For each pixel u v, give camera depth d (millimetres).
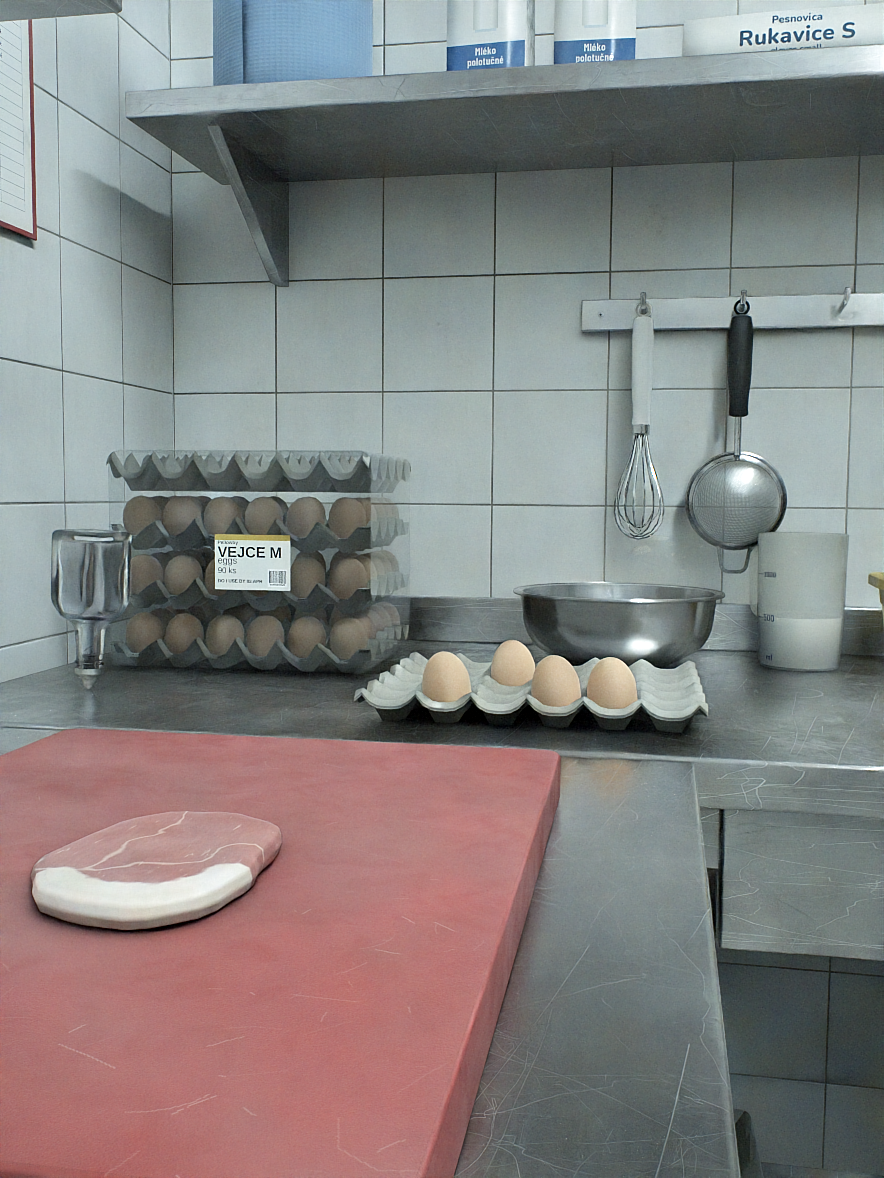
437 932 441
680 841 661
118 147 1455
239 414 1617
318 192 1571
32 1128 303
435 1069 336
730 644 1479
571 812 720
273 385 1604
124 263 1481
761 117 1289
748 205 1466
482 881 500
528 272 1526
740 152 1421
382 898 478
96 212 1404
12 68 1204
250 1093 322
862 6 1213
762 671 1308
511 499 1553
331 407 1591
